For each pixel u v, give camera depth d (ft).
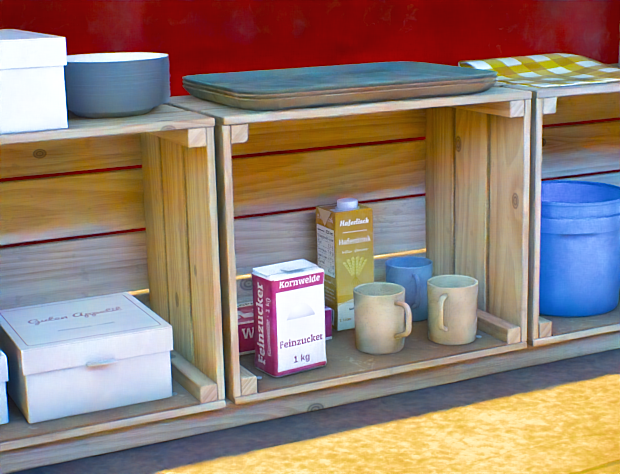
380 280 6.721
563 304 6.397
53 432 5.026
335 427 5.455
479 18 7.471
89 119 5.129
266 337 5.581
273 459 5.119
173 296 5.753
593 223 6.255
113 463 5.119
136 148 5.934
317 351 5.685
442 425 5.447
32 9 6.269
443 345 6.006
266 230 6.342
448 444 5.231
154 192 5.828
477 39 7.493
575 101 7.095
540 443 5.217
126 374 5.256
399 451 5.169
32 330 5.285
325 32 7.055
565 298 6.386
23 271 5.796
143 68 5.074
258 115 5.167
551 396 5.773
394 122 6.567
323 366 5.738
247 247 6.311
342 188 6.500
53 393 5.122
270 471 4.998
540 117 5.850
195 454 5.192
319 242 6.340
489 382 5.985
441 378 5.946
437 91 5.582
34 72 4.735
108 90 5.031
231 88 5.310
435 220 6.677
